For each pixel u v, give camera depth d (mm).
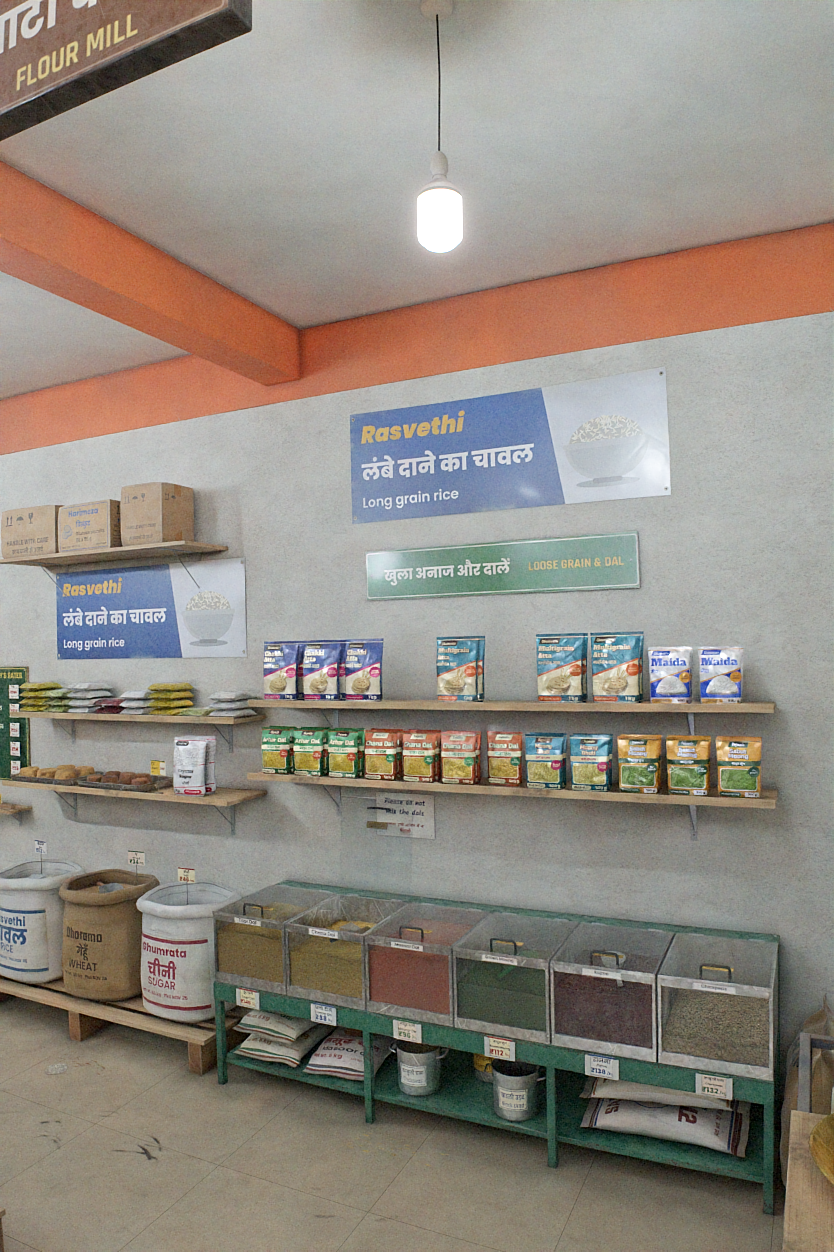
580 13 1898
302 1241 2444
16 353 4062
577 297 3329
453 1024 2956
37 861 4454
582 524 3315
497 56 2049
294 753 3603
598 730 3280
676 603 3156
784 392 2994
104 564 4421
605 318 3280
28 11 927
